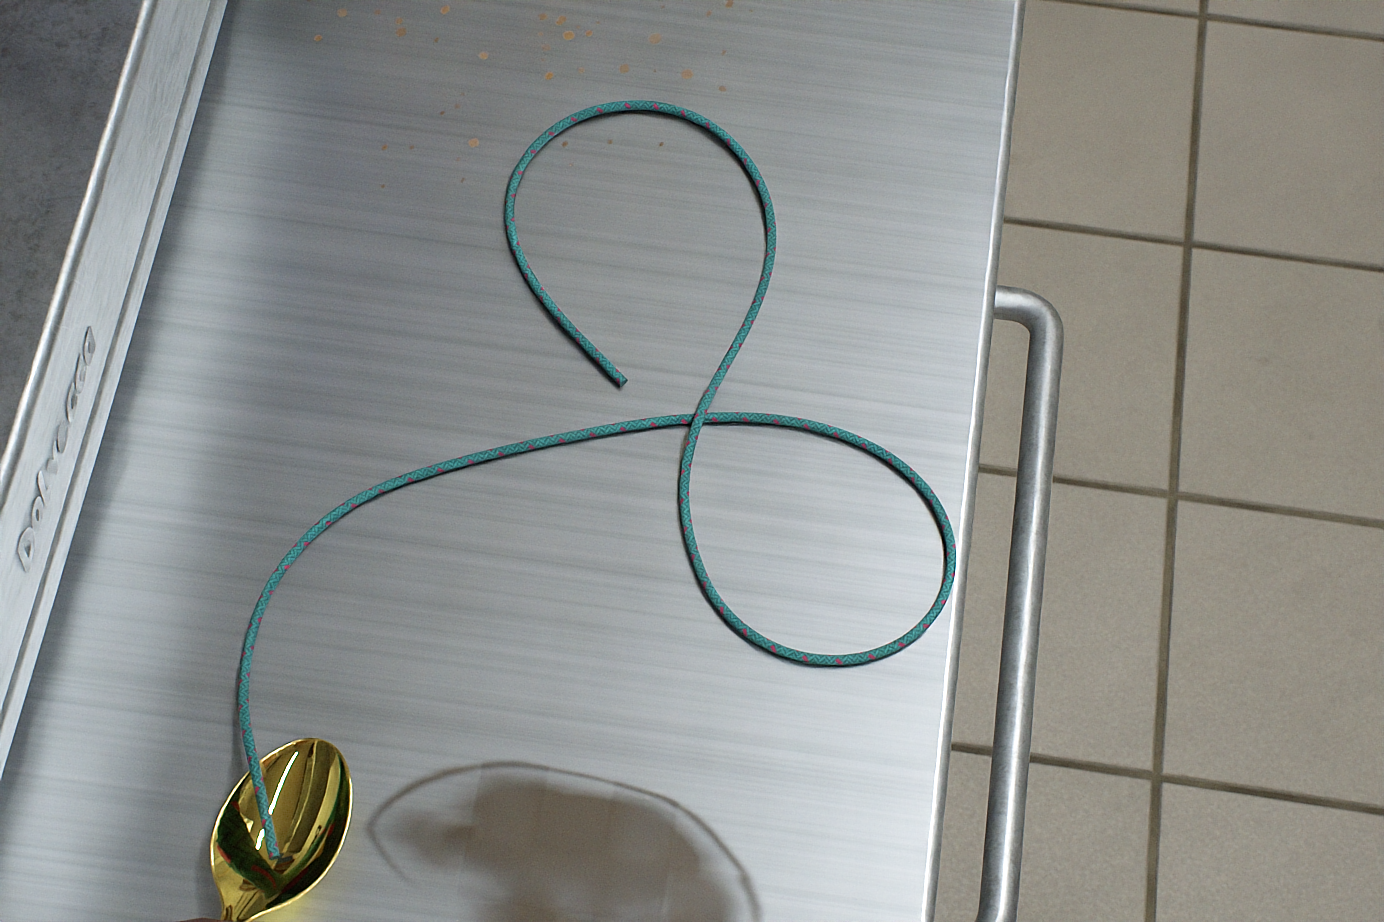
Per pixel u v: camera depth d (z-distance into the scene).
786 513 0.840
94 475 0.839
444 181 0.899
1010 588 0.959
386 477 0.842
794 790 0.794
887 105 0.920
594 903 0.775
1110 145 2.055
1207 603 1.864
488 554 0.830
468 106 0.914
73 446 0.797
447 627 0.817
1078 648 1.843
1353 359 1.966
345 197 0.894
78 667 0.807
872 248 0.891
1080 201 2.028
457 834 0.784
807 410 0.859
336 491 0.839
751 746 0.801
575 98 0.917
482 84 0.919
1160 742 1.813
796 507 0.842
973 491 0.849
